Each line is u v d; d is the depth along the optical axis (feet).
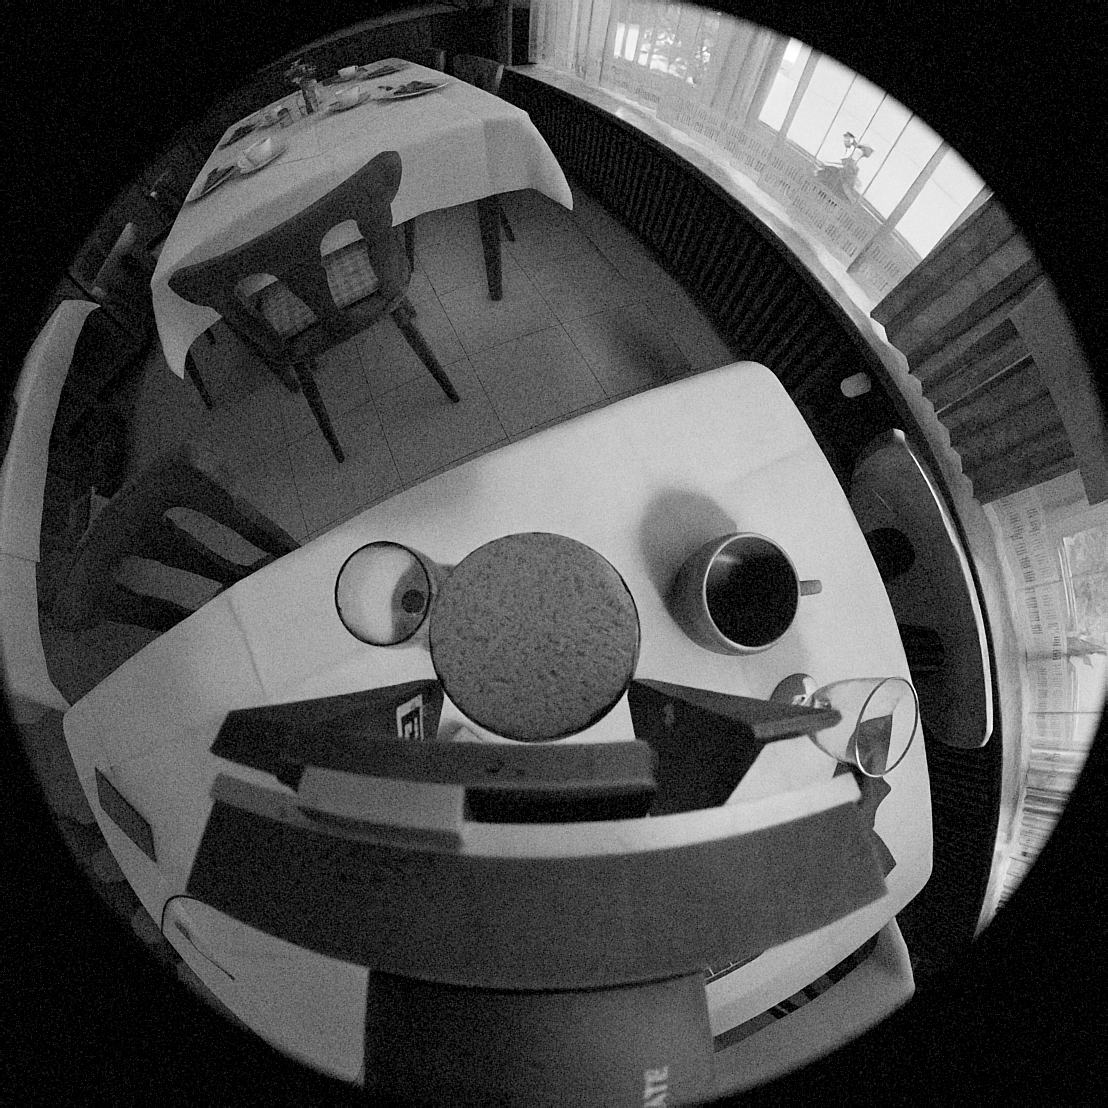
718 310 4.356
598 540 1.238
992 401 1.426
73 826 0.761
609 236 4.516
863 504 1.459
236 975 0.765
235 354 3.998
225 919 0.866
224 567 1.816
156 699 1.046
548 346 4.111
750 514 1.276
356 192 1.404
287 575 1.171
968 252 0.999
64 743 2.711
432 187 2.192
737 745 0.205
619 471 1.278
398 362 4.012
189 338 2.059
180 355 2.053
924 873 1.024
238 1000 0.691
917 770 1.135
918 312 1.649
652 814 0.358
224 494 1.213
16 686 0.926
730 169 2.440
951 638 1.235
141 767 0.974
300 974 0.848
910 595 1.443
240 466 3.737
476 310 4.170
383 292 2.389
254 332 1.991
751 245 2.775
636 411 1.318
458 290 4.221
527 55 3.193
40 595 3.123
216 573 1.803
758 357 3.598
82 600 1.024
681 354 4.183
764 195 2.379
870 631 1.229
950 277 1.245
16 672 0.971
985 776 1.927
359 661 1.137
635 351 4.154
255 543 1.720
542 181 2.407
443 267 4.292
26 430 1.361
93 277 1.944
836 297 2.156
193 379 3.308
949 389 1.757
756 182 2.426
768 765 1.138
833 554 1.270
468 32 3.188
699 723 0.266
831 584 1.250
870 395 3.013
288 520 3.664
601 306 4.252
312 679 1.118
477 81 4.865
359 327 2.456
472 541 1.218
